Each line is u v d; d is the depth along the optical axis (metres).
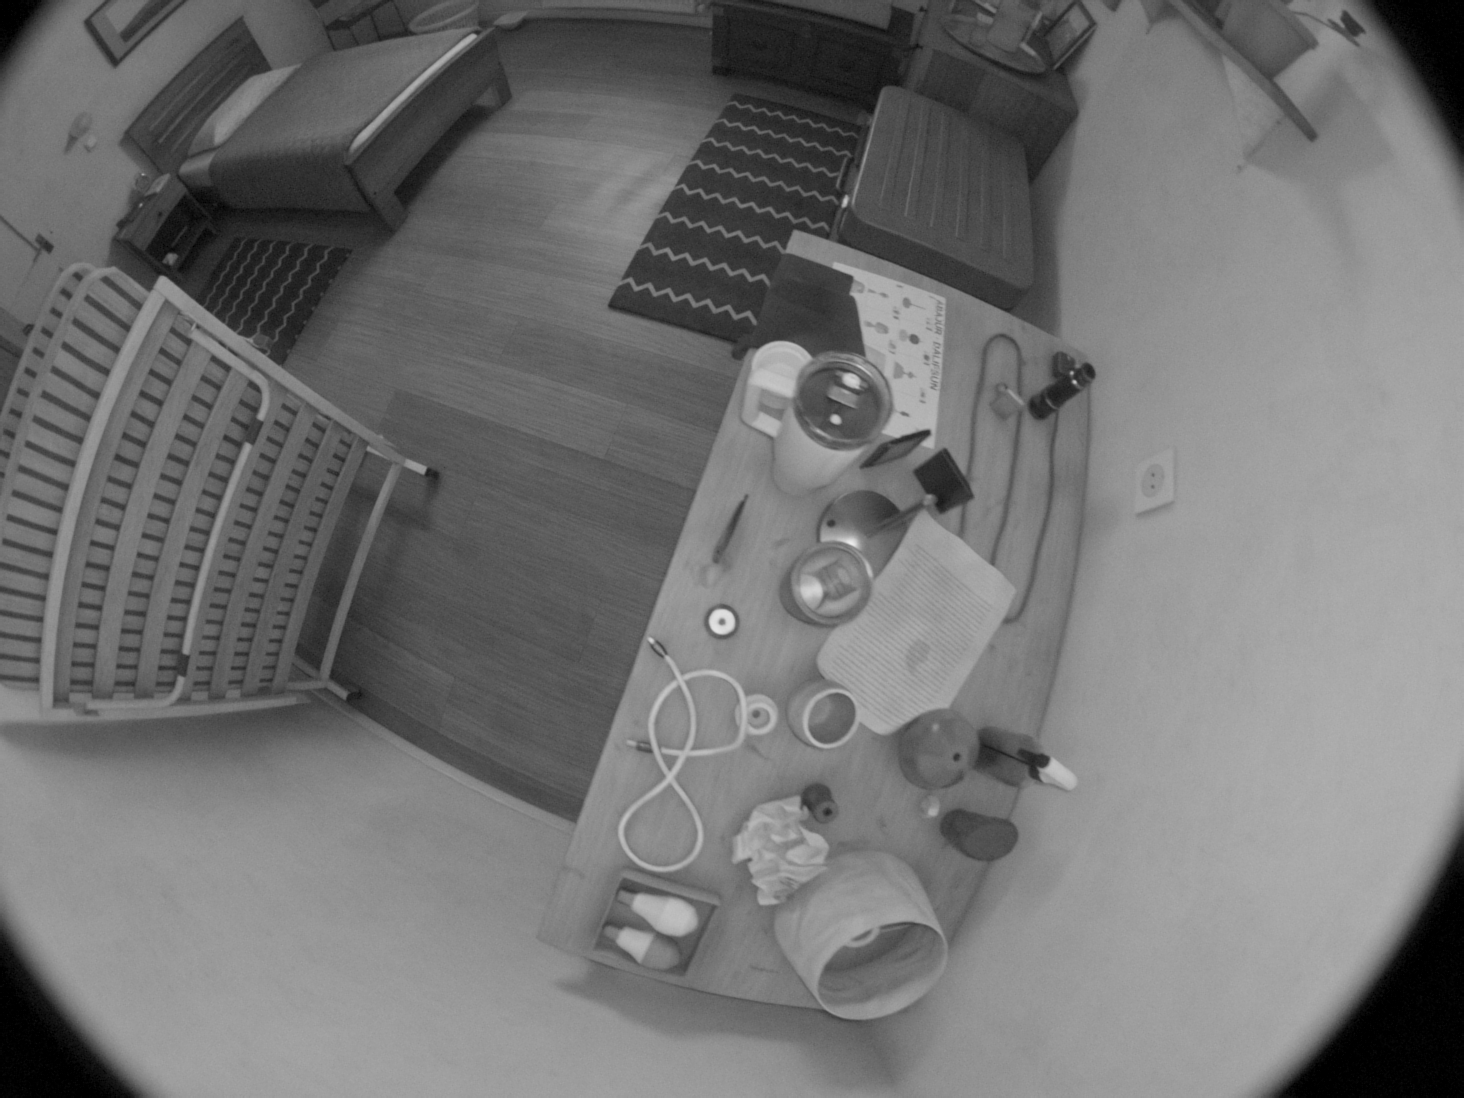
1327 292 0.236
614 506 1.477
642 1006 0.571
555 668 1.361
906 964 0.485
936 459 0.655
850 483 0.725
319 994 0.303
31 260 0.659
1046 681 0.655
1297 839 0.151
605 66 2.041
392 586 1.401
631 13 2.153
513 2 2.123
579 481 1.493
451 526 1.452
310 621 1.359
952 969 0.510
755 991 0.531
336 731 1.102
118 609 0.464
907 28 1.592
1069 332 0.909
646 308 1.629
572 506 1.475
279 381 0.764
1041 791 0.575
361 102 1.380
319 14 1.659
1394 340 0.141
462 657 1.358
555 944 0.546
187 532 0.626
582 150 1.849
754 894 0.579
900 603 0.683
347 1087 0.180
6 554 0.217
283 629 0.973
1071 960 0.329
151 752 0.487
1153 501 0.549
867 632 0.673
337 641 1.248
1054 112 0.942
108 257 1.250
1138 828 0.365
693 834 0.602
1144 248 0.642
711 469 0.726
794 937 0.497
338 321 1.635
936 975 0.411
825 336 0.781
